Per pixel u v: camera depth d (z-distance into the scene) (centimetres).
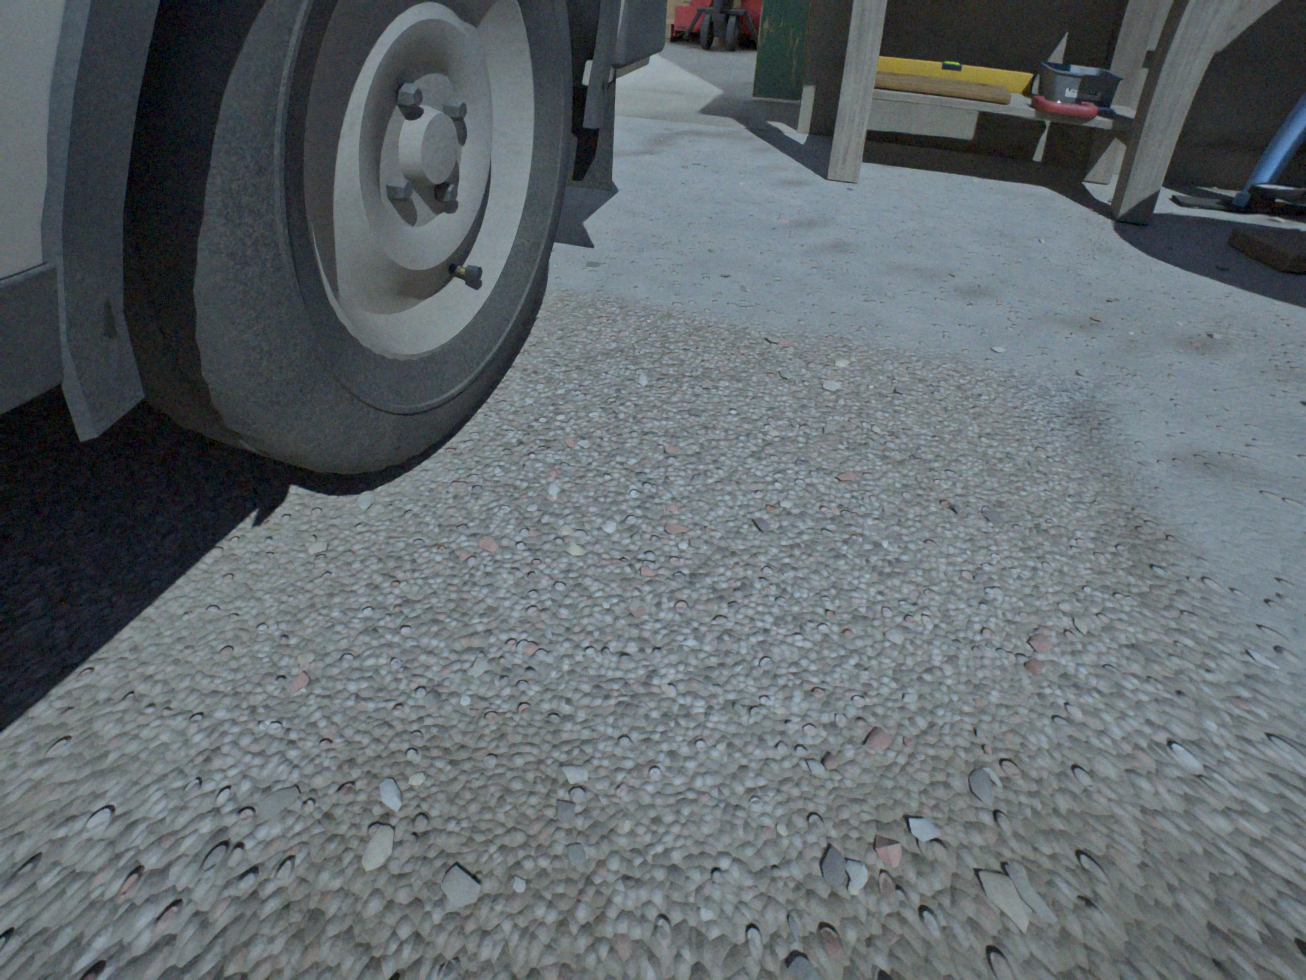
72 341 33.9
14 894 42.5
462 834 42.3
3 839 44.4
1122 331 106.2
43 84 29.3
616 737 48.8
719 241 134.1
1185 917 43.4
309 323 51.1
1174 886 44.2
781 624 58.0
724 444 79.4
